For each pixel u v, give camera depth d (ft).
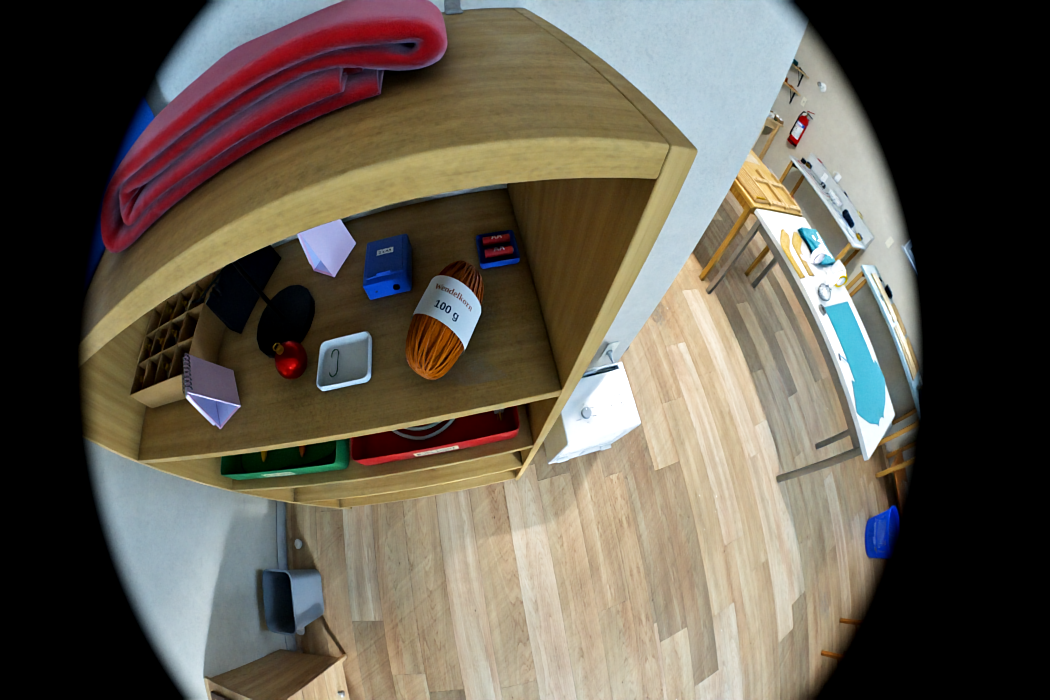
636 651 3.606
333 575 4.076
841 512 3.982
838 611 2.955
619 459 4.931
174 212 0.363
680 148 0.375
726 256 7.070
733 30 0.882
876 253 4.349
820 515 4.082
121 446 0.868
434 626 3.860
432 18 0.431
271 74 0.317
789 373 5.576
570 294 0.983
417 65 0.415
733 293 6.514
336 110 0.428
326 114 0.426
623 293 0.712
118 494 1.211
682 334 5.961
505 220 1.674
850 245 4.786
